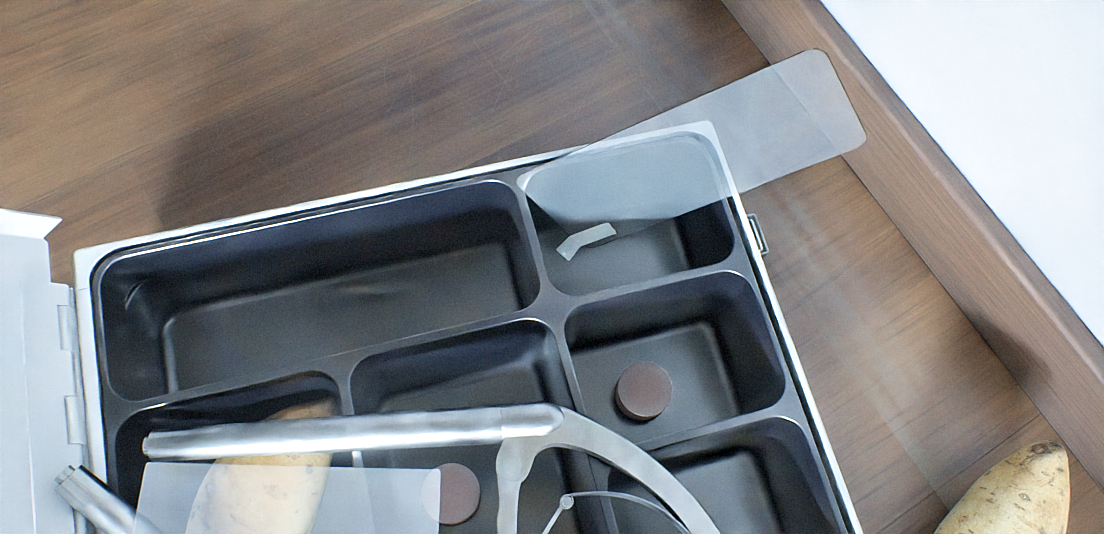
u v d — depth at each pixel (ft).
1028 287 1.470
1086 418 1.495
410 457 1.460
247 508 1.252
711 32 1.837
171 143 1.639
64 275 1.531
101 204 1.584
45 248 1.274
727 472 1.497
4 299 1.200
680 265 1.628
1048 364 1.513
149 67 1.692
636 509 1.462
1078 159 1.310
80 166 1.607
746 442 1.469
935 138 1.558
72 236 1.558
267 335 1.513
